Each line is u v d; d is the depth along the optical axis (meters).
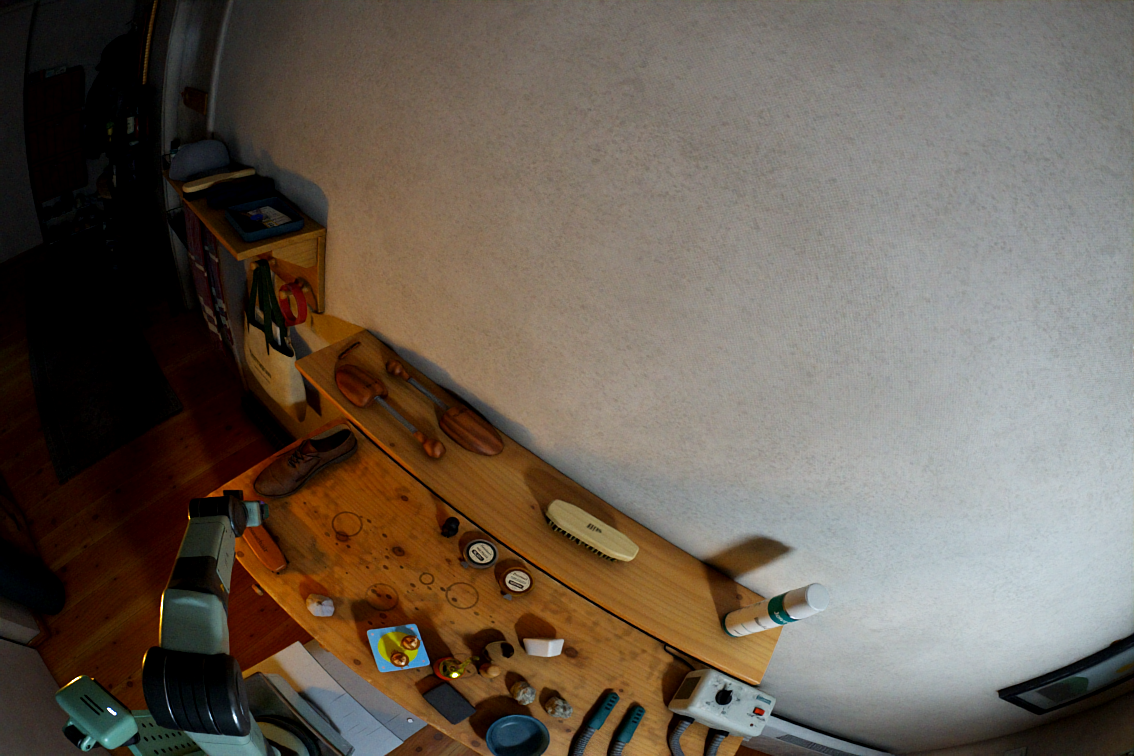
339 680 1.004
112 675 0.563
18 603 0.423
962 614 0.416
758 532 0.558
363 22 0.428
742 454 0.508
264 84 0.611
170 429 1.414
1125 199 0.131
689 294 0.441
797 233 0.350
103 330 1.538
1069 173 0.165
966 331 0.298
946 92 0.202
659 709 0.713
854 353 0.375
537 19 0.338
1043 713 0.307
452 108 0.454
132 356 1.544
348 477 0.940
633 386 0.542
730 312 0.427
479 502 0.617
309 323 0.950
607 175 0.415
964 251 0.268
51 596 0.568
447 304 0.643
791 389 0.432
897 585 0.467
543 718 0.645
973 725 0.488
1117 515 0.219
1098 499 0.239
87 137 1.473
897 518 0.426
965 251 0.267
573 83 0.370
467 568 0.877
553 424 0.658
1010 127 0.183
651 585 0.592
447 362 0.717
